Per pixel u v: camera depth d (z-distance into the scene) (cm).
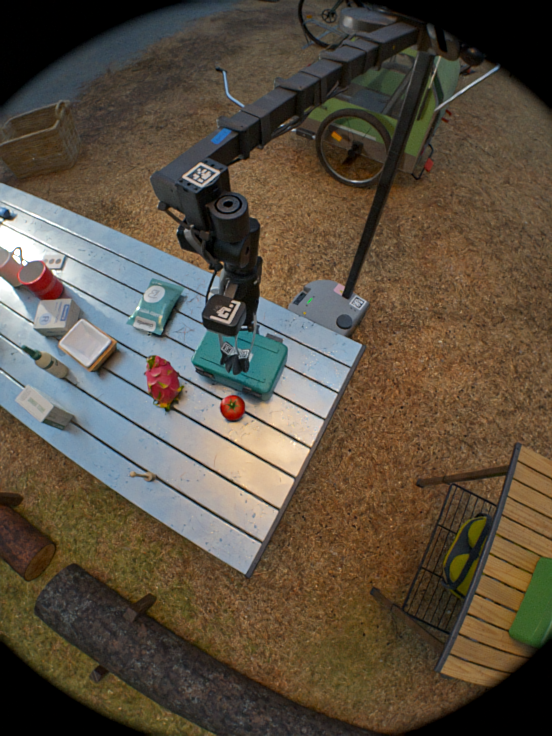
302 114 45.6
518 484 73.3
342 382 80.3
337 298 156.6
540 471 74.4
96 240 96.4
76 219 99.8
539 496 72.2
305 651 118.6
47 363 73.2
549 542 68.3
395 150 87.1
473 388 157.9
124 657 97.6
